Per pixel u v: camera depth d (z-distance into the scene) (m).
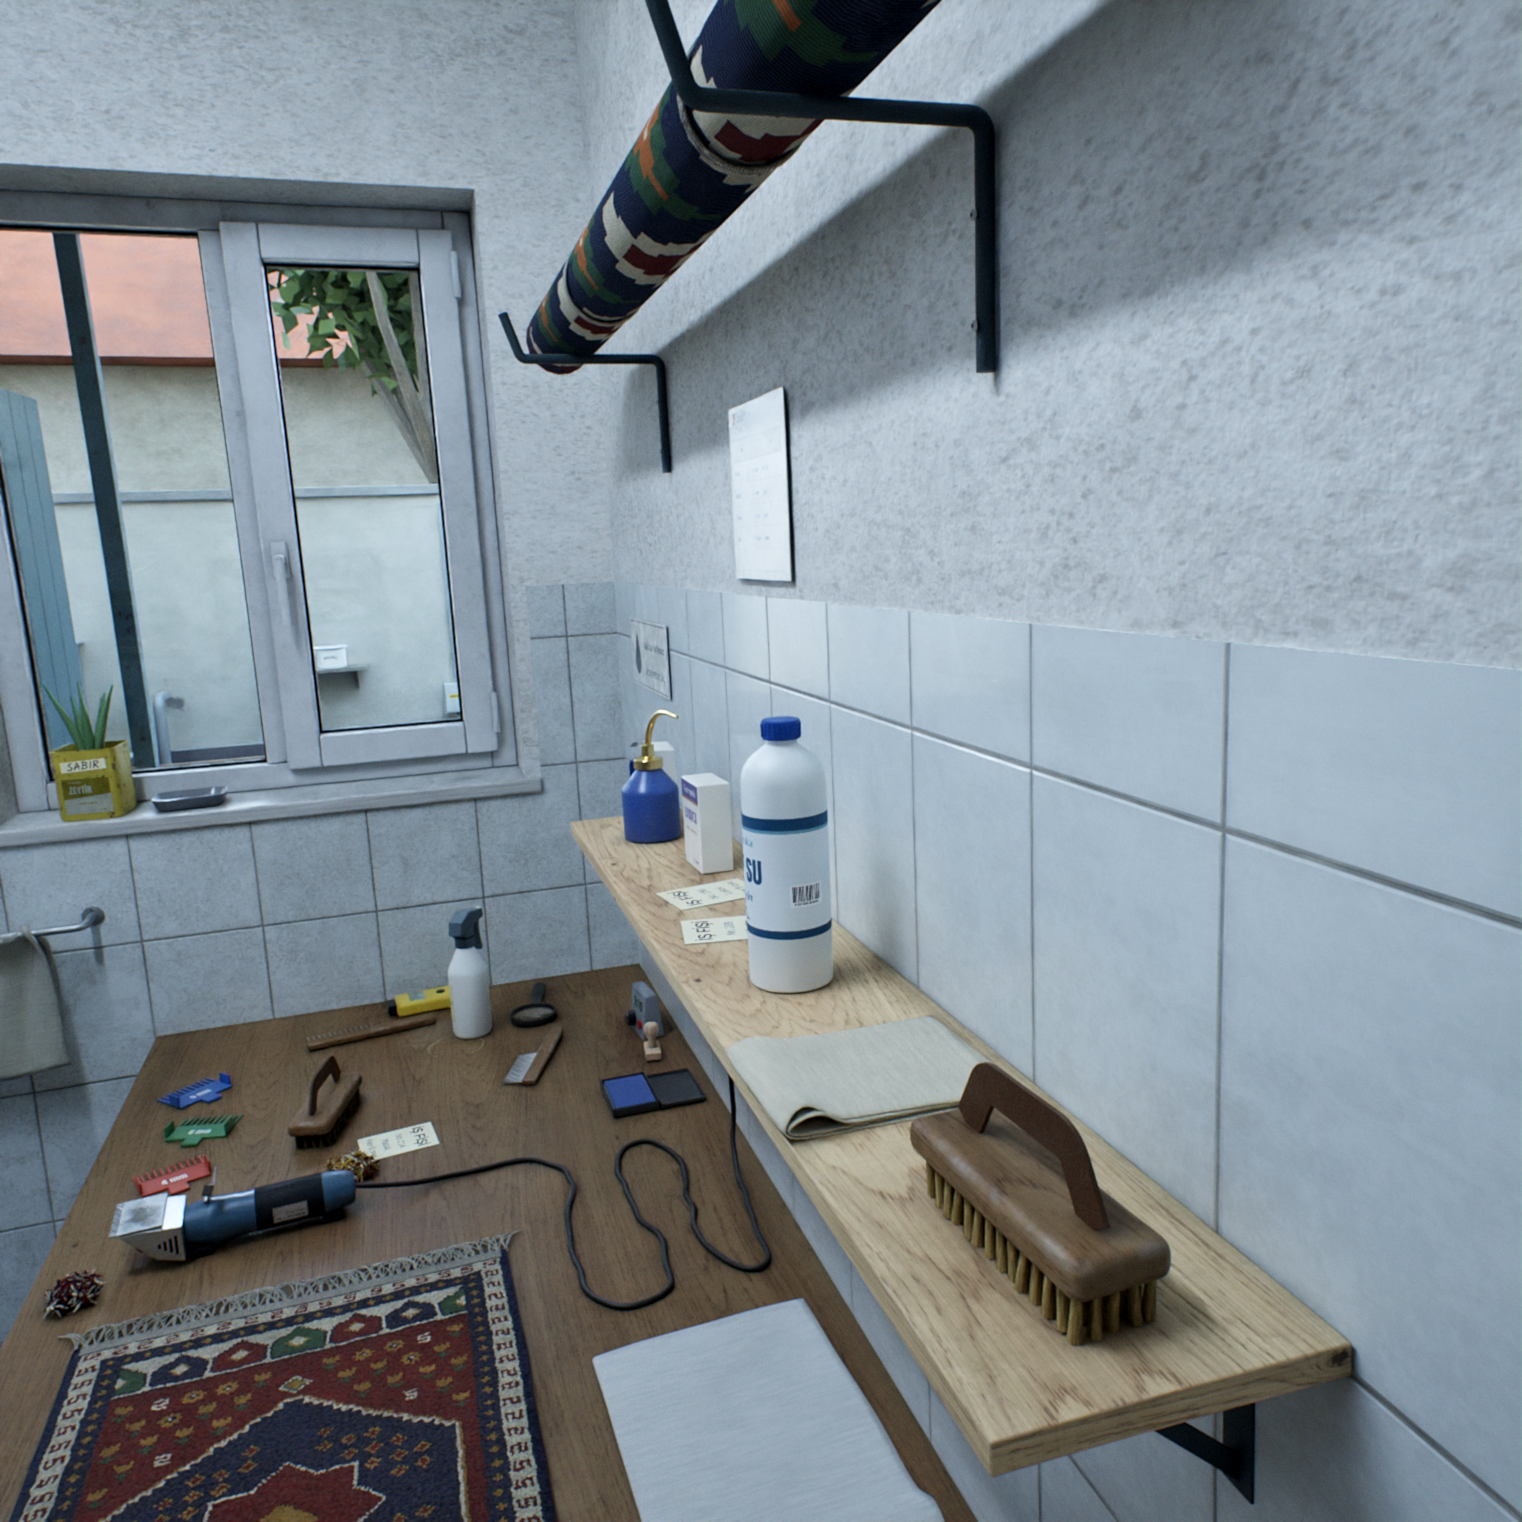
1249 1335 0.587
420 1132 1.774
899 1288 0.633
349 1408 1.200
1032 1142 0.685
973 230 0.835
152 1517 1.082
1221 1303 0.611
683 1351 1.259
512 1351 1.270
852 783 1.160
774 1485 1.081
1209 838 0.646
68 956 2.132
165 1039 2.178
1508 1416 0.503
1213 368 0.611
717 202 0.992
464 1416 1.180
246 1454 1.148
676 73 0.725
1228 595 0.616
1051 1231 0.598
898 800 1.054
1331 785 0.558
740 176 0.931
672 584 1.834
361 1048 2.091
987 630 0.865
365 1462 1.129
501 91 2.121
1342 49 0.518
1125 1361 0.572
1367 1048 0.553
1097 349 0.706
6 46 1.906
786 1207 1.530
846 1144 0.783
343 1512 1.073
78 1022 2.155
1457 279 0.474
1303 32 0.538
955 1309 0.614
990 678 0.867
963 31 0.824
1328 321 0.537
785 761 1.016
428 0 2.066
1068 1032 0.810
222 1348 1.302
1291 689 0.577
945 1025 0.964
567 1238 1.486
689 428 1.641
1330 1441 0.606
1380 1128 0.551
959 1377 0.566
